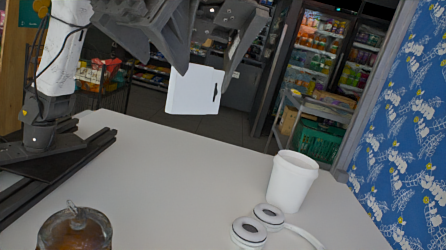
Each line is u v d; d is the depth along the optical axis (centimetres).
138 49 33.5
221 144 105.1
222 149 100.7
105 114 104.5
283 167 68.2
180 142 97.2
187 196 67.1
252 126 387.4
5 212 43.9
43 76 53.4
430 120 66.8
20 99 212.6
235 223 56.8
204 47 461.0
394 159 76.2
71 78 56.1
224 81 40.2
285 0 400.2
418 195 64.2
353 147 98.6
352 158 99.3
